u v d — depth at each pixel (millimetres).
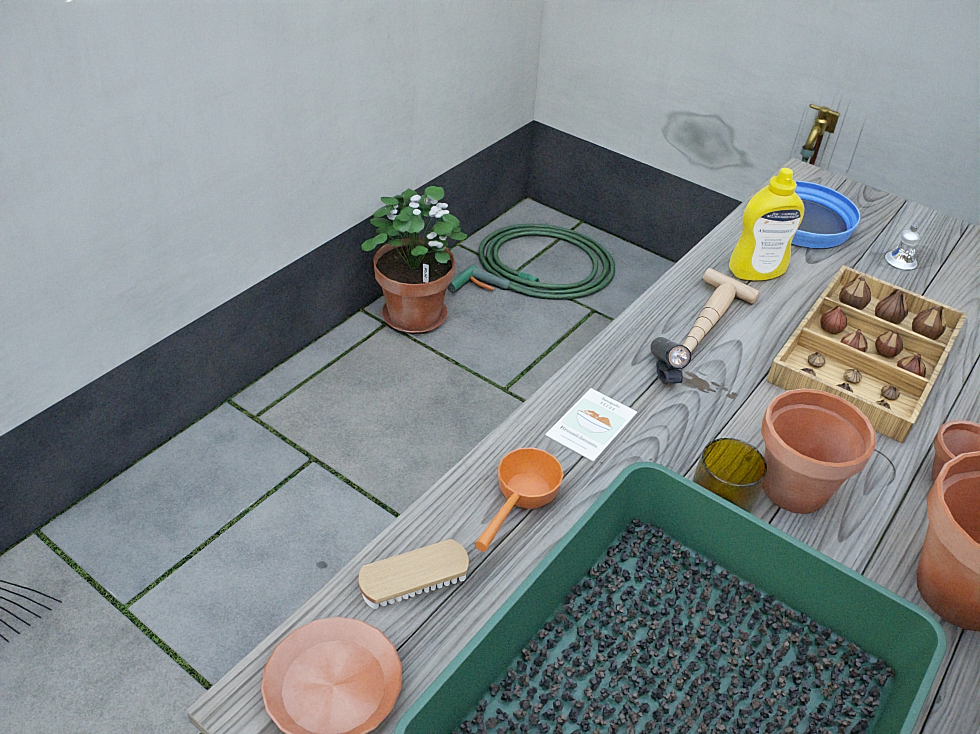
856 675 934
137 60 1743
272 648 939
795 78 2425
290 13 1999
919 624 908
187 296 2129
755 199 1397
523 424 1203
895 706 879
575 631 968
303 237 2371
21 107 1596
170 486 2176
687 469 1158
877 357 1331
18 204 1675
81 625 1885
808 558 959
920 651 906
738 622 986
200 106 1914
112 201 1841
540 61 2914
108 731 1718
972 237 1609
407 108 2482
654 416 1226
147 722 1736
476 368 2549
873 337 1366
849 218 1614
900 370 1266
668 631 960
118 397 2092
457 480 1124
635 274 2926
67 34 1604
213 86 1918
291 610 1938
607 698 912
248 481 2200
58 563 1996
